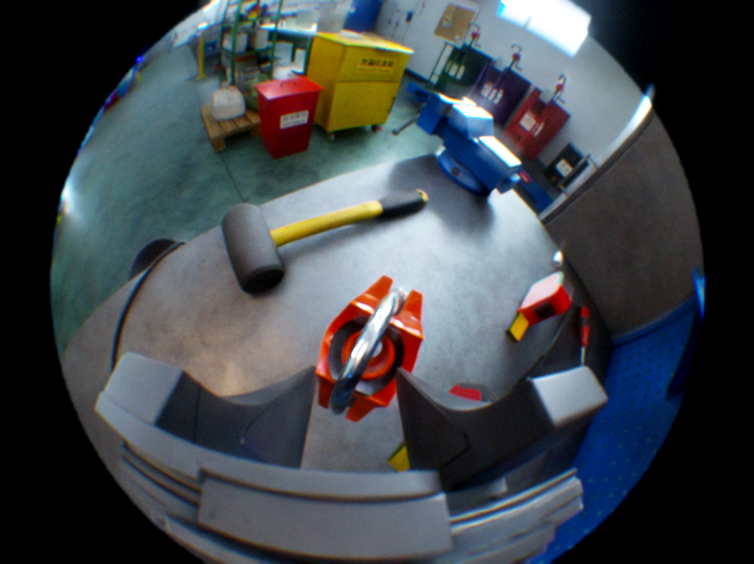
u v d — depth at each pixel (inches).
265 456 2.14
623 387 11.64
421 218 15.15
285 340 9.88
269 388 3.16
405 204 13.94
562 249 21.46
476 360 11.95
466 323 12.74
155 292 8.63
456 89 95.60
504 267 15.58
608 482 5.41
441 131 17.96
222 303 9.65
